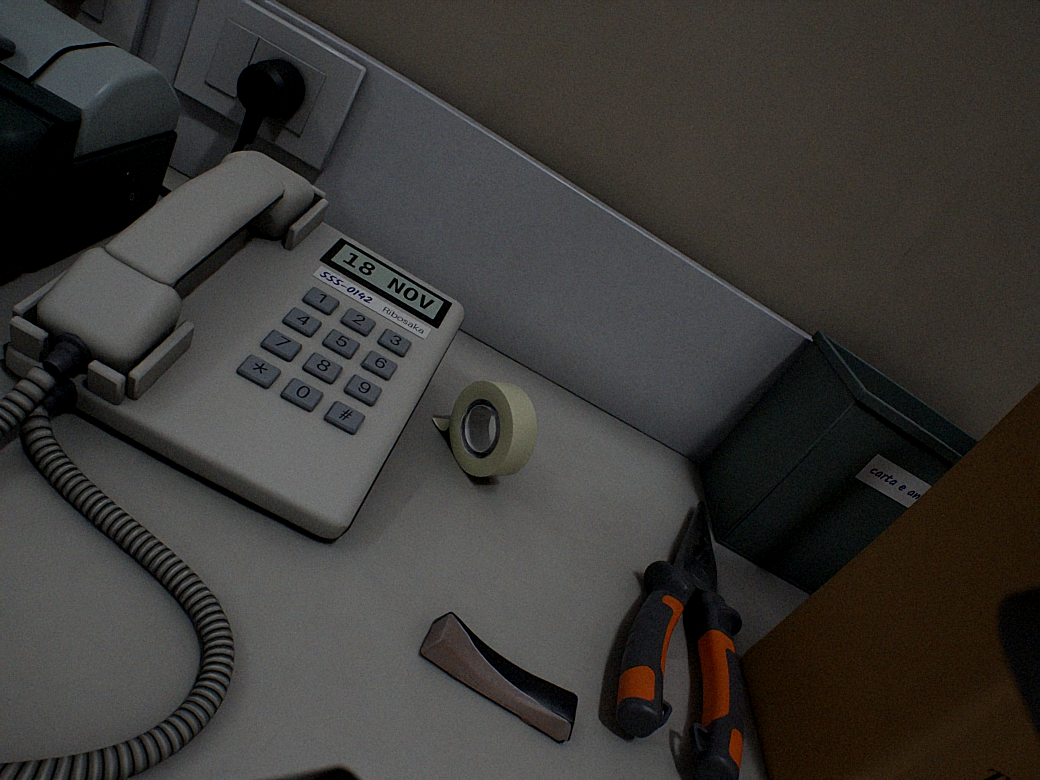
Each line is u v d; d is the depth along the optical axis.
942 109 0.438
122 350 0.251
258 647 0.233
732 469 0.509
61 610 0.203
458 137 0.450
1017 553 0.258
